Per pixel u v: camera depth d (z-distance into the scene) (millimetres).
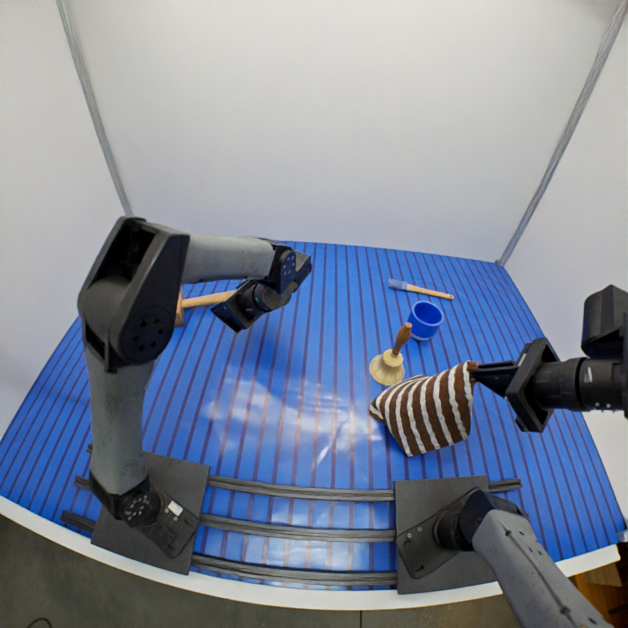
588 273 510
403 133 627
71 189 579
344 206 814
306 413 520
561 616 99
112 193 752
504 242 834
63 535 314
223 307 546
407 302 740
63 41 404
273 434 489
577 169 515
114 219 786
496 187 694
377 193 770
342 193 782
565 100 464
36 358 520
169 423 488
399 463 452
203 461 444
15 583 614
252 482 408
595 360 192
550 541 321
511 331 675
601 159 436
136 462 266
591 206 487
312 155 700
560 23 343
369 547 353
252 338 642
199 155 707
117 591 700
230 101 591
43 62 380
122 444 239
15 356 458
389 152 672
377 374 570
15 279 451
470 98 526
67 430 446
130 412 238
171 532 324
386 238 887
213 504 393
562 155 558
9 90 332
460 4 372
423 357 615
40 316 532
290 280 446
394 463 452
